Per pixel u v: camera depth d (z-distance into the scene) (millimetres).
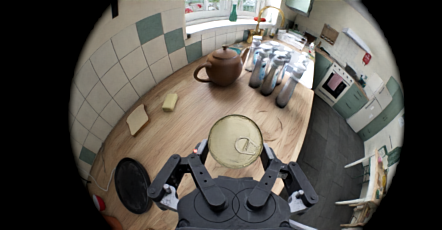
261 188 64
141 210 114
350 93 1239
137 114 274
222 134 138
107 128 200
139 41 192
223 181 76
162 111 311
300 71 254
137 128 248
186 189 200
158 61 322
